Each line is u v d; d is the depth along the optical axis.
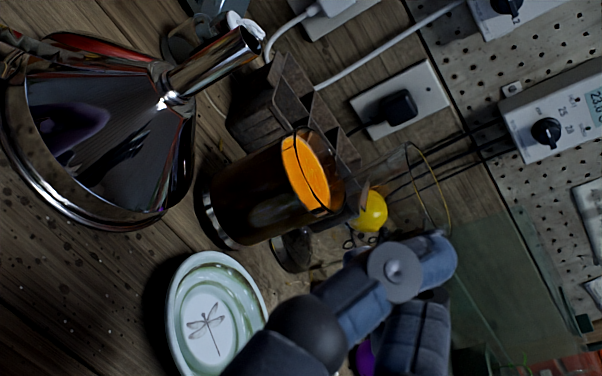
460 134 0.655
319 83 0.637
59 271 0.251
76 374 0.238
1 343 0.215
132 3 0.394
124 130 0.259
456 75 0.618
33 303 0.234
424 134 0.661
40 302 0.237
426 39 0.596
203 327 0.311
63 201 0.263
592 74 0.559
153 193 0.283
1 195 0.240
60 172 0.250
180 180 0.303
